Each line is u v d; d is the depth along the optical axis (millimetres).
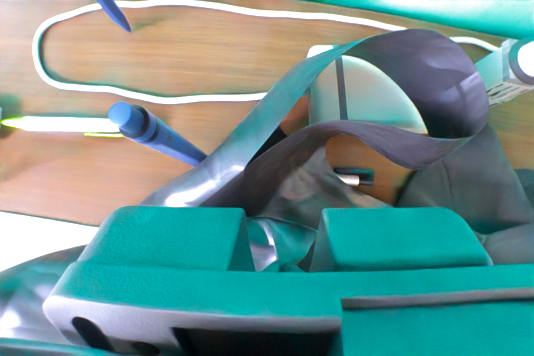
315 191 205
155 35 224
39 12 225
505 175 204
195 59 222
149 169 216
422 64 168
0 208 213
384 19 227
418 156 164
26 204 213
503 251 194
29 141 217
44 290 118
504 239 194
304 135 165
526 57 152
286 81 158
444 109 170
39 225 209
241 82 221
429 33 146
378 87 193
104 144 217
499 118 222
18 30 223
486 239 189
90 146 217
